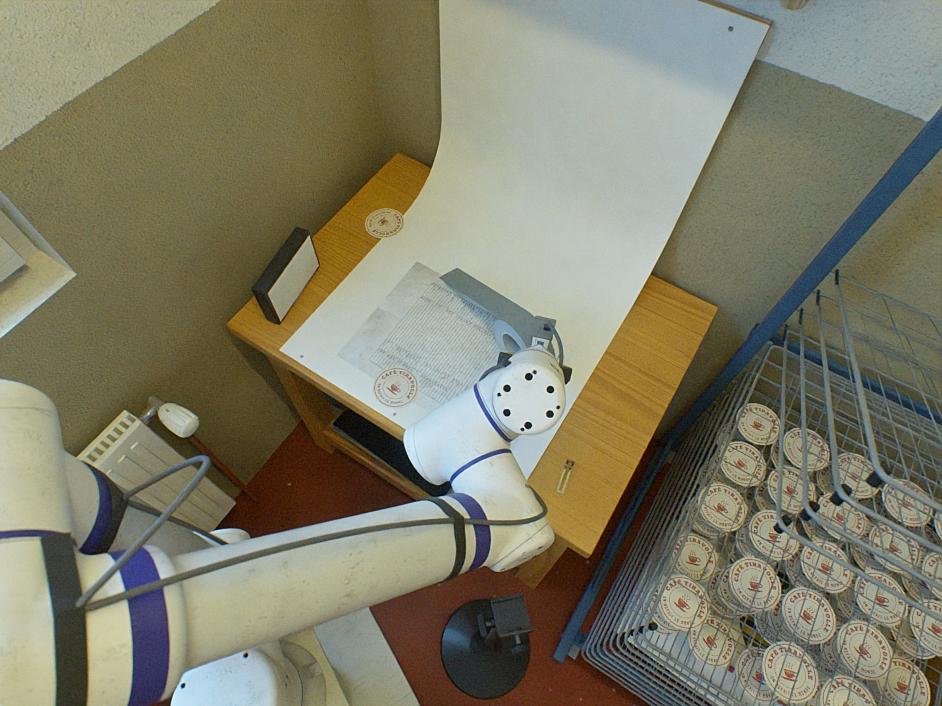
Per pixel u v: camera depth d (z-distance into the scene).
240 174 1.210
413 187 1.514
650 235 1.294
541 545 0.790
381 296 1.346
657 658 1.010
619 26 0.996
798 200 1.072
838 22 0.839
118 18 0.854
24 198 0.863
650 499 1.891
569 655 1.574
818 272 1.047
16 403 0.514
